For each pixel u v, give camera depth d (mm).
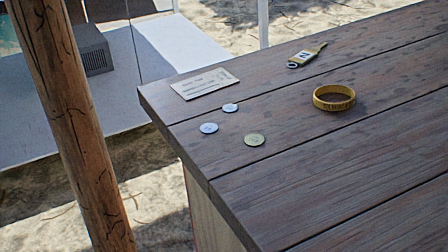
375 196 547
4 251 1714
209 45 2485
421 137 631
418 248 482
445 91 720
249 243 521
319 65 815
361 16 3240
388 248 485
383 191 553
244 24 3261
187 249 1655
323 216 527
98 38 2268
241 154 628
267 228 518
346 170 587
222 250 792
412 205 531
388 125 659
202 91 765
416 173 574
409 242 489
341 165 596
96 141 1111
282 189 567
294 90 753
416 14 965
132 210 1845
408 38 877
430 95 714
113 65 2371
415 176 570
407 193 547
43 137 1889
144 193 1917
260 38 1982
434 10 975
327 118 683
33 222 1830
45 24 909
